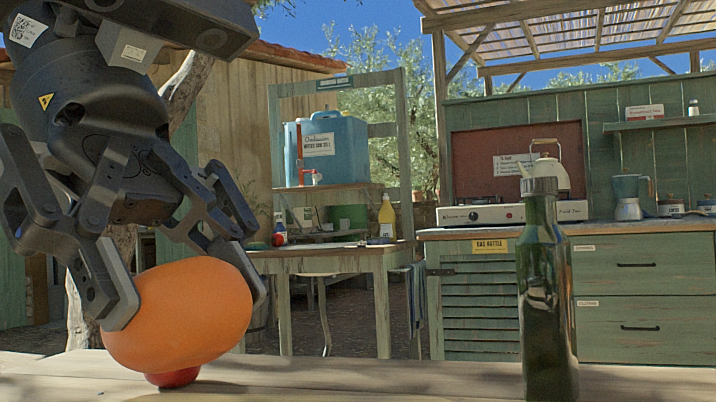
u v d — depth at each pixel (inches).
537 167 95.27
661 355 82.60
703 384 24.21
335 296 279.36
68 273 130.02
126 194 12.13
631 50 278.15
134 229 135.65
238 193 14.86
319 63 310.60
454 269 91.93
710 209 91.38
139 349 10.64
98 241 10.76
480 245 90.73
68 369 32.54
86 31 13.57
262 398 23.04
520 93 107.79
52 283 365.49
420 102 461.74
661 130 101.64
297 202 123.32
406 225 114.80
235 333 11.41
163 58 212.81
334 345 175.44
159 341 10.57
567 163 104.04
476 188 108.92
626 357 84.04
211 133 221.93
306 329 202.19
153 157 13.20
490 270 90.21
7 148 10.73
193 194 13.28
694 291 81.32
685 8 211.14
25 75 12.99
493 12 189.04
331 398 22.58
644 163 102.47
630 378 25.54
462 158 110.16
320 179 110.52
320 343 179.21
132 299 10.25
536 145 105.98
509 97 108.90
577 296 86.23
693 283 81.36
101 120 13.03
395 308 236.11
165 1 12.48
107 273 10.49
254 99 253.70
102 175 11.60
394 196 116.55
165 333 10.54
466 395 24.49
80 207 11.12
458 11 192.77
